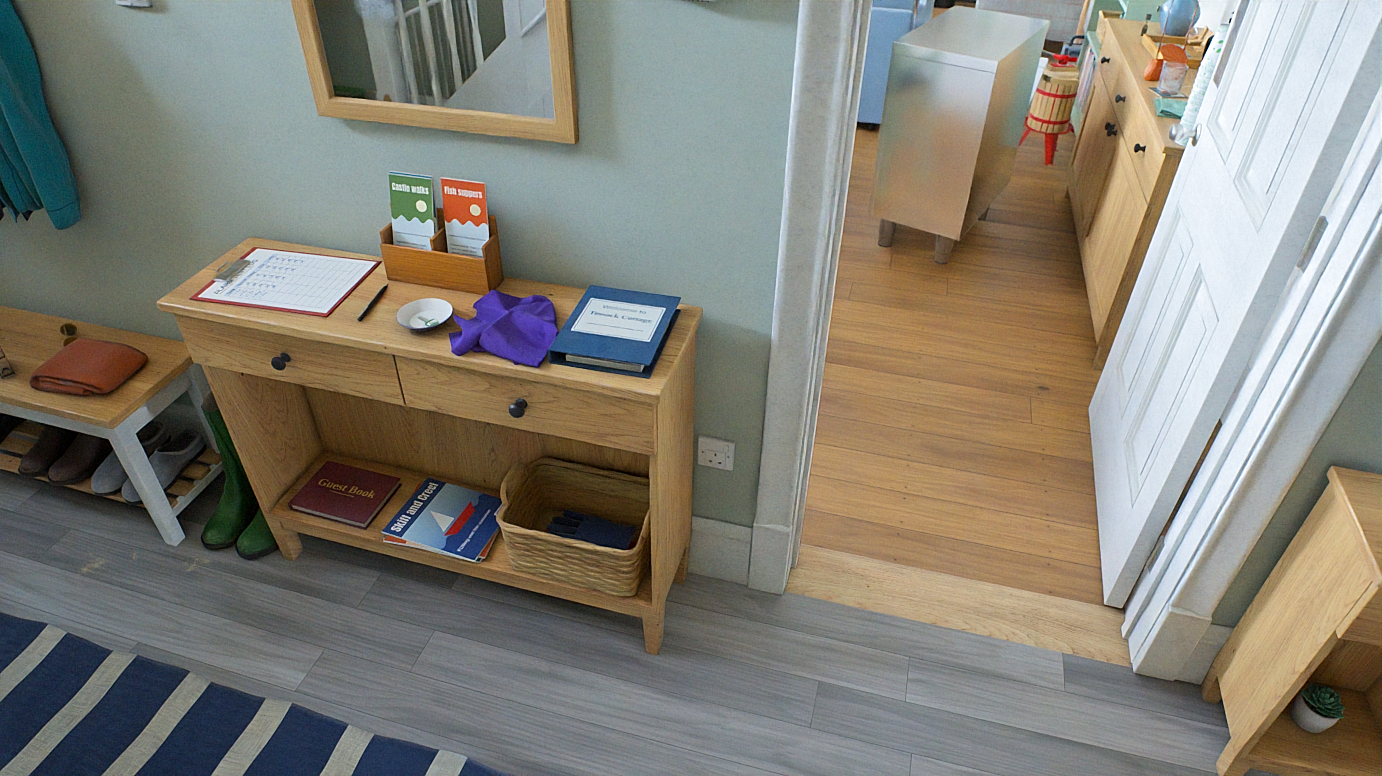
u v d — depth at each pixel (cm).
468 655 202.1
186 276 212.7
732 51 142.3
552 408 160.6
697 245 166.5
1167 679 196.9
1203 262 190.2
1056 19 561.5
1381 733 172.3
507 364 156.0
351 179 180.2
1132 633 203.7
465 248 175.0
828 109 142.4
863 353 301.8
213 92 176.6
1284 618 162.7
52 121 190.8
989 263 354.1
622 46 147.0
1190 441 179.2
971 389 285.8
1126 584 207.4
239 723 186.5
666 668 199.9
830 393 283.5
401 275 177.7
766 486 196.5
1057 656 202.6
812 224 155.7
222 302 171.8
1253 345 162.8
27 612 209.5
